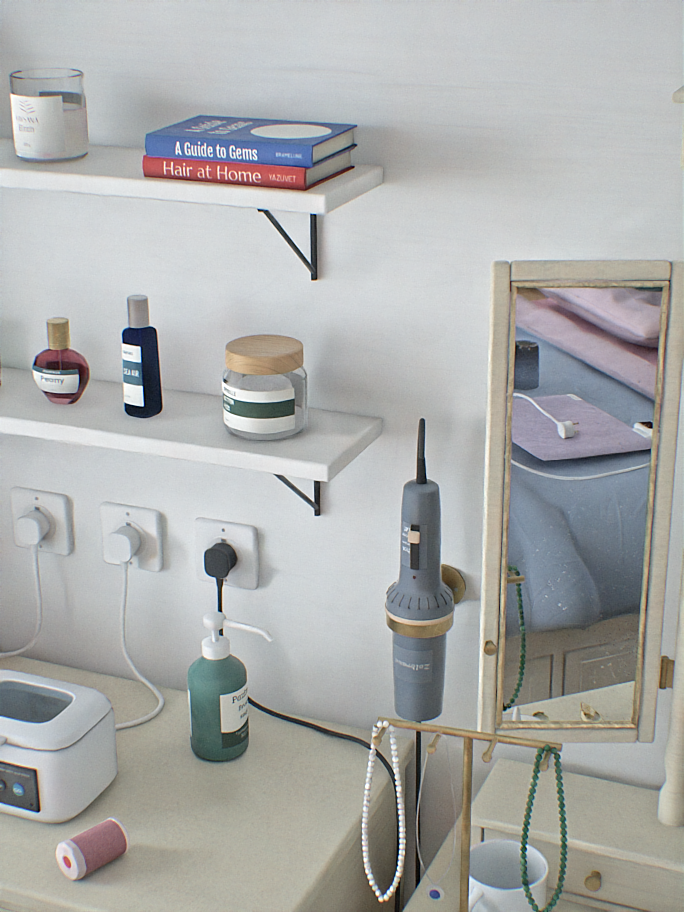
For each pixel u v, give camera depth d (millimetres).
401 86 1611
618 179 1558
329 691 1909
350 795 1750
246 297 1765
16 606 2056
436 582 1691
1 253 1872
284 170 1533
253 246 1740
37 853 1654
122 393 1830
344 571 1841
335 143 1581
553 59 1541
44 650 2063
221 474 1860
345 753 1830
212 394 1827
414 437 1744
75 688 1758
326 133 1576
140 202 1775
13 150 1739
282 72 1655
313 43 1631
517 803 1725
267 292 1753
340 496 1808
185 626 1959
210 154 1557
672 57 1497
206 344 1806
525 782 1763
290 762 1813
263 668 1935
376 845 1814
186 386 1837
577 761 1808
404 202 1653
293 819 1708
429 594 1687
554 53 1539
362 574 1833
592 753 1796
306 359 1763
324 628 1880
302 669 1913
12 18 1757
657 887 1652
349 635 1869
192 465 1872
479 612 1790
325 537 1835
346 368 1747
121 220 1793
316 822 1702
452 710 1850
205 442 1681
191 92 1704
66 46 1743
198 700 1787
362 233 1684
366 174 1608
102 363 1871
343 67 1628
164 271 1795
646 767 1775
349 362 1743
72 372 1769
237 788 1764
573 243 1598
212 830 1690
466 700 1837
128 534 1911
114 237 1805
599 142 1552
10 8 1754
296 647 1905
